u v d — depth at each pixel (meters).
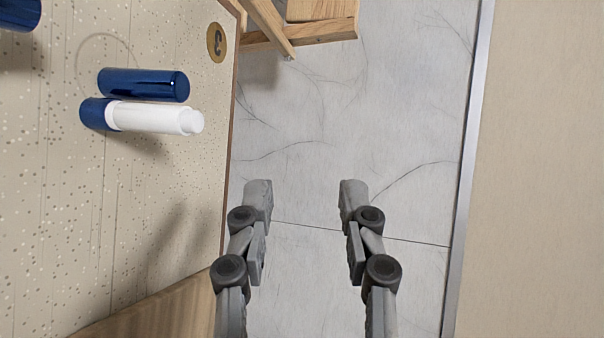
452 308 0.684
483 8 0.648
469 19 0.662
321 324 0.760
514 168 0.653
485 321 0.678
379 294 0.103
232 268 0.109
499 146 0.658
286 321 0.780
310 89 0.744
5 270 0.149
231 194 0.801
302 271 0.766
